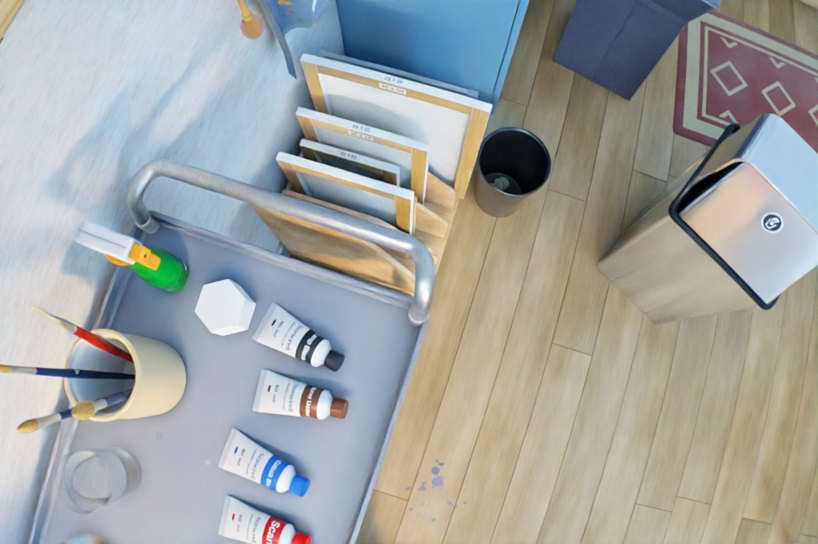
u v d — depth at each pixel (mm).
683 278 1107
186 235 676
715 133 1555
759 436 1330
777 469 1304
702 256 983
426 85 993
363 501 589
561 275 1457
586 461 1334
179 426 617
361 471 603
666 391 1373
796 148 796
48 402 599
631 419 1357
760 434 1332
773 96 1592
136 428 616
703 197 894
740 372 1378
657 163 1536
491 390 1386
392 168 1167
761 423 1339
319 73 1052
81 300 625
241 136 962
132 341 531
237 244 649
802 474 1295
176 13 629
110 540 580
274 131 1114
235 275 662
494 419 1368
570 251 1474
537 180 1359
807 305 1420
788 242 817
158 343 597
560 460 1337
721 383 1373
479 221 1498
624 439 1345
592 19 1361
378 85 1017
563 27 1658
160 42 620
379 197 1142
